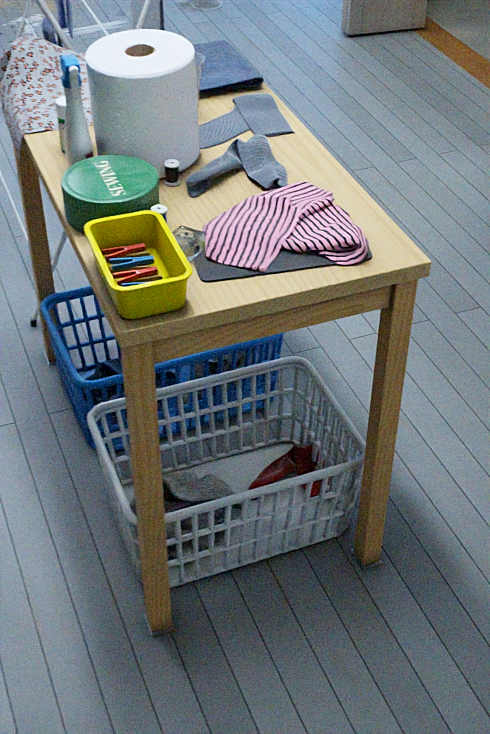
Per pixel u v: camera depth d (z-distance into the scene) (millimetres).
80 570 2231
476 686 2018
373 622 2132
